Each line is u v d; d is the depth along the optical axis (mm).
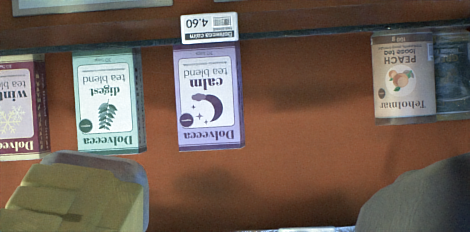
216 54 1562
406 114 1530
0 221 212
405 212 72
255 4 1729
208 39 1528
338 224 1733
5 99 1612
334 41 1716
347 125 1721
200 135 1573
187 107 1573
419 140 1707
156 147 1766
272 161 1742
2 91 1612
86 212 216
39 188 221
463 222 67
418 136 1707
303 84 1727
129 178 226
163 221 1773
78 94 1595
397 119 1534
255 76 1737
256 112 1740
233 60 1559
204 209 1762
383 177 1719
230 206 1756
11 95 1610
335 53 1717
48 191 220
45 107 1656
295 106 1731
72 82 1779
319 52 1720
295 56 1726
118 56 1584
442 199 68
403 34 1524
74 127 1783
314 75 1724
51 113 1787
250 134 1744
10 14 1786
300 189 1738
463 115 1610
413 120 1530
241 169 1749
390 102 1537
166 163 1766
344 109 1721
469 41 1619
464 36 1608
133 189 224
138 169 228
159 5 1744
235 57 1559
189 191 1764
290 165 1738
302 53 1724
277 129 1737
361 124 1718
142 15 1756
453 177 68
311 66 1723
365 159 1721
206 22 1527
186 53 1568
